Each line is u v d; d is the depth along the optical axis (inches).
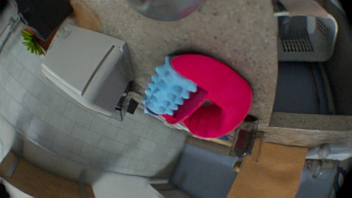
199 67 3.76
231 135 14.92
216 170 27.39
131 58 6.64
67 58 4.34
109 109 6.93
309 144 6.12
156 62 6.05
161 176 31.25
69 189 10.84
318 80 15.85
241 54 3.35
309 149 7.14
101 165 18.95
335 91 9.02
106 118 20.47
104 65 4.92
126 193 22.67
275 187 7.38
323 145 4.18
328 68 11.93
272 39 2.24
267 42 2.42
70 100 15.29
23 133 7.39
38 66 10.08
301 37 17.40
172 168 34.68
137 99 17.38
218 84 3.92
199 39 3.63
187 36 3.71
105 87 5.35
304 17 12.62
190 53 4.46
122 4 3.11
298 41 18.62
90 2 3.12
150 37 4.42
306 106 17.58
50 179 9.01
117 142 22.04
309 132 4.59
